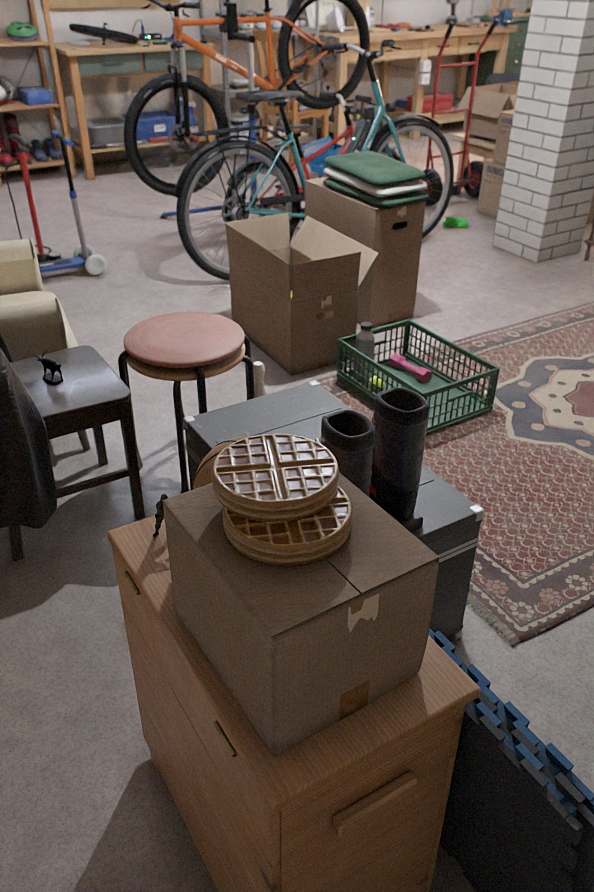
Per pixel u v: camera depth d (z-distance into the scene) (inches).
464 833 54.58
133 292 157.62
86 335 140.05
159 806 63.50
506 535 92.33
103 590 84.54
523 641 78.60
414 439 61.68
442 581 71.83
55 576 86.41
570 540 91.63
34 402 80.46
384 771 42.68
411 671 43.10
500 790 45.25
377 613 38.08
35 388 86.49
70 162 231.75
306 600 36.19
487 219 200.56
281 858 41.18
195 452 82.80
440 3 289.28
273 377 126.71
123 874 58.99
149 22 239.42
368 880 48.79
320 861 43.84
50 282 161.90
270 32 182.03
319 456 41.49
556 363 130.68
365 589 36.80
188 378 88.32
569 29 149.70
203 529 40.61
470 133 217.39
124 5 232.30
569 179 165.30
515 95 203.33
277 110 241.25
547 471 103.69
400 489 64.32
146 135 238.17
